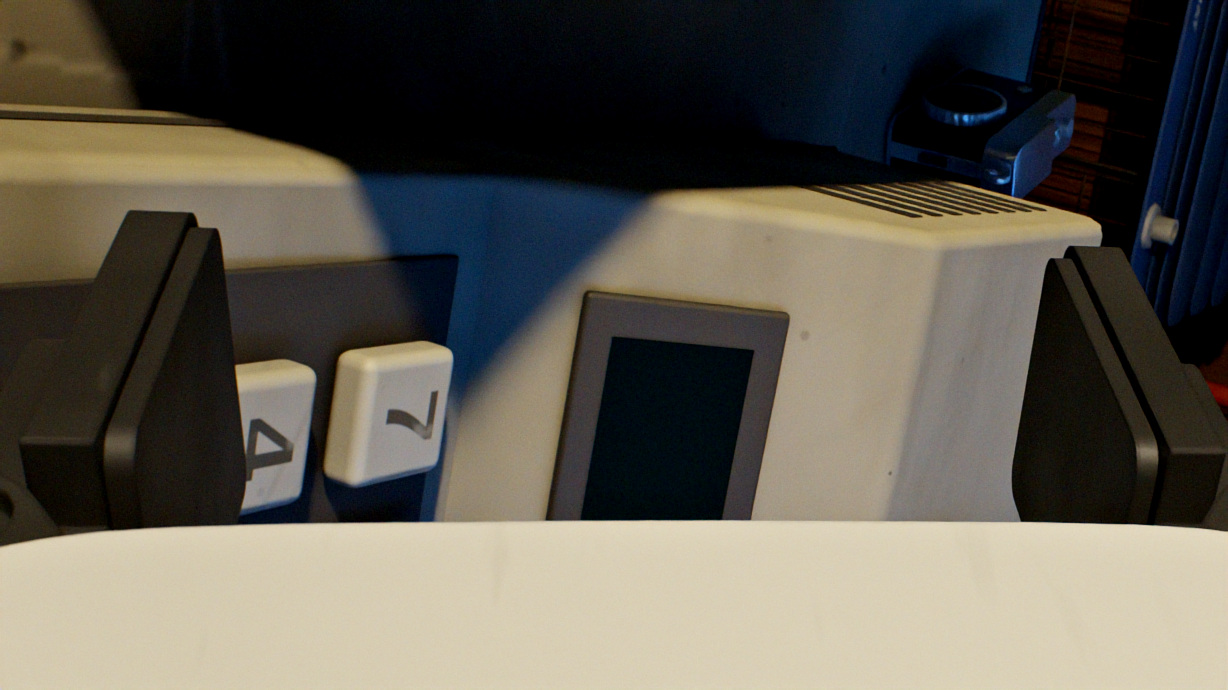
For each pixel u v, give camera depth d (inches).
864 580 4.21
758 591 4.12
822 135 15.75
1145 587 4.37
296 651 3.74
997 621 4.16
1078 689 4.00
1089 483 6.45
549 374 9.75
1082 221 13.60
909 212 11.37
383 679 3.70
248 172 7.77
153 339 5.58
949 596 4.21
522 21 11.30
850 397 10.78
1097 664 4.09
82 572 3.87
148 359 5.49
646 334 9.89
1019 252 12.12
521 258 9.49
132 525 5.25
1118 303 6.62
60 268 6.99
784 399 10.57
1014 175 16.63
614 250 9.73
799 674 3.89
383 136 9.40
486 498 9.79
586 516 10.03
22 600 3.77
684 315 9.98
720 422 10.29
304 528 4.09
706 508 10.42
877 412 10.89
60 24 8.14
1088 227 13.57
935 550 4.36
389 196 8.60
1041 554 4.41
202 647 3.71
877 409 10.89
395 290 8.76
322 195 8.18
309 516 8.64
